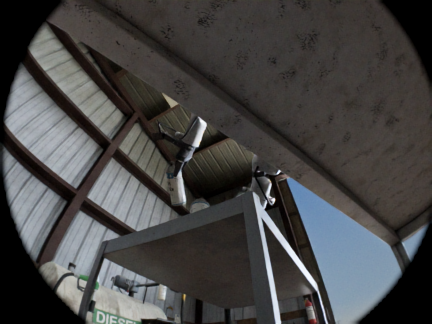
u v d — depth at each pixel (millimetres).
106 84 4490
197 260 592
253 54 227
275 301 289
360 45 218
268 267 330
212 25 207
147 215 4273
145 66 197
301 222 4659
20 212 2061
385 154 330
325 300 3246
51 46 3442
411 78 240
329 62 232
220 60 231
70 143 3233
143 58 192
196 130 763
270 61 232
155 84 209
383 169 355
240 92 256
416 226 479
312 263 3901
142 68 198
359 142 312
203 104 225
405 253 466
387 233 454
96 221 3116
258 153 273
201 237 500
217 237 501
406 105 268
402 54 220
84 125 3615
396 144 316
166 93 216
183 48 221
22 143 2424
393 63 229
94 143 3743
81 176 3197
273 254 579
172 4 192
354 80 246
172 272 659
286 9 197
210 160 6269
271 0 191
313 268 3818
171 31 209
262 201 689
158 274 674
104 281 2756
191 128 763
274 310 268
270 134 261
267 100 264
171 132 5891
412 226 490
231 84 249
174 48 221
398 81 245
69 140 3237
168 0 189
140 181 4518
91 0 174
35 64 2806
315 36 214
